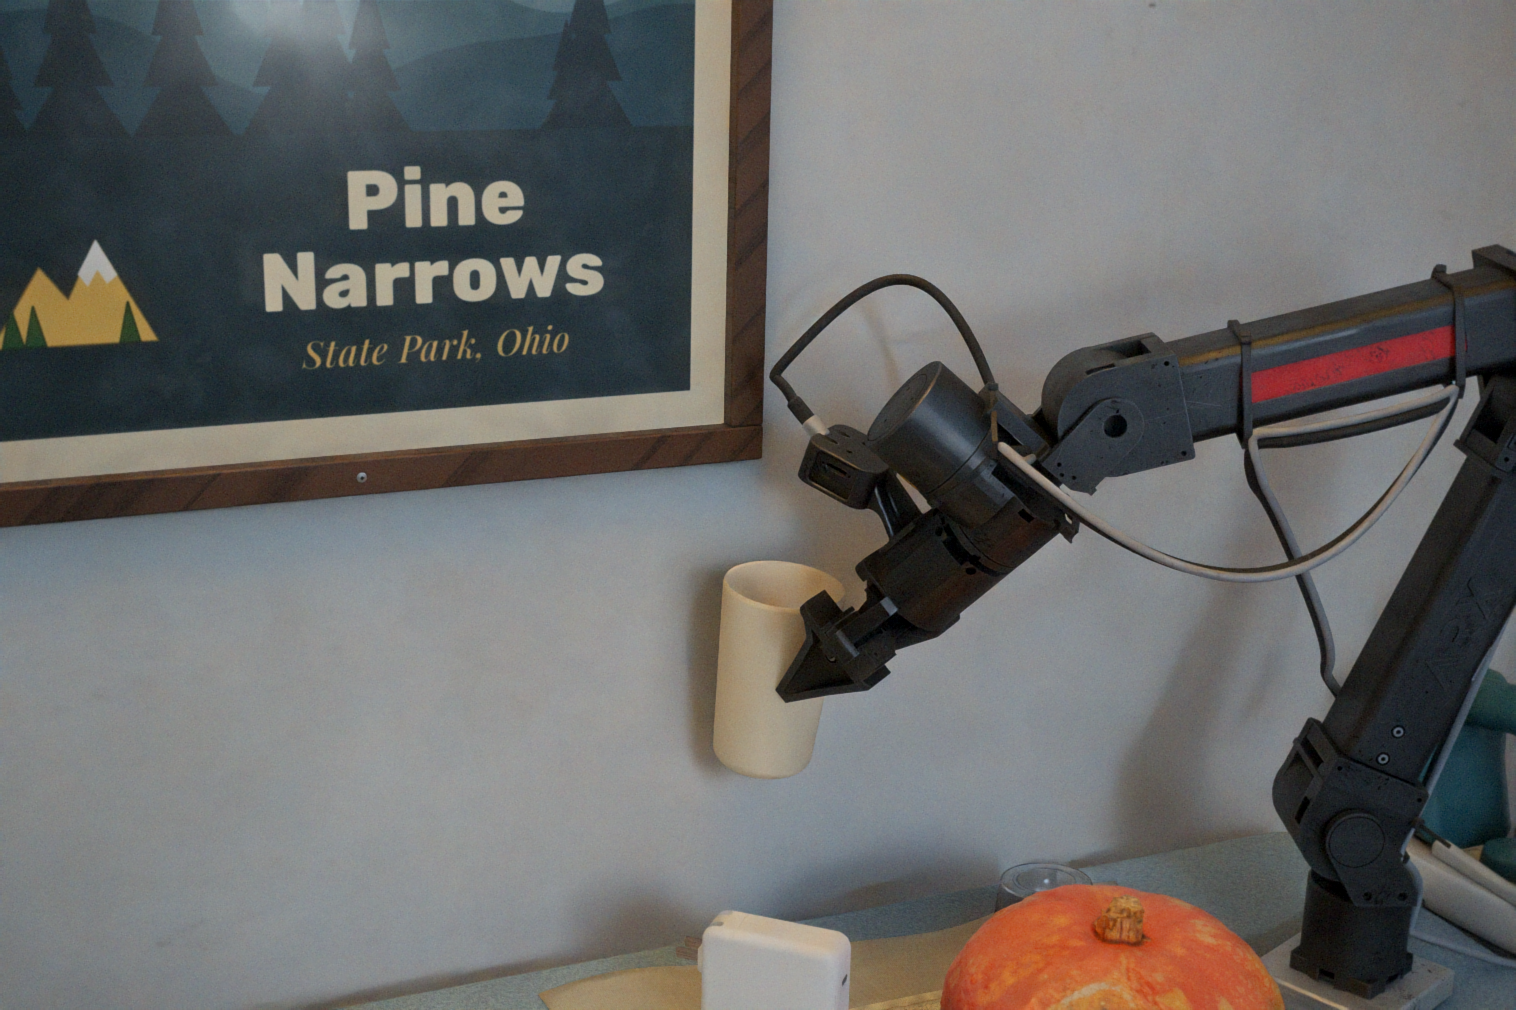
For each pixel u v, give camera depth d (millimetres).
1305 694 1479
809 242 1218
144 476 1078
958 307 1272
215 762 1157
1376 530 1463
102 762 1131
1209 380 1071
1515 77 1400
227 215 1068
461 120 1104
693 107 1156
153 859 1158
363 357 1119
